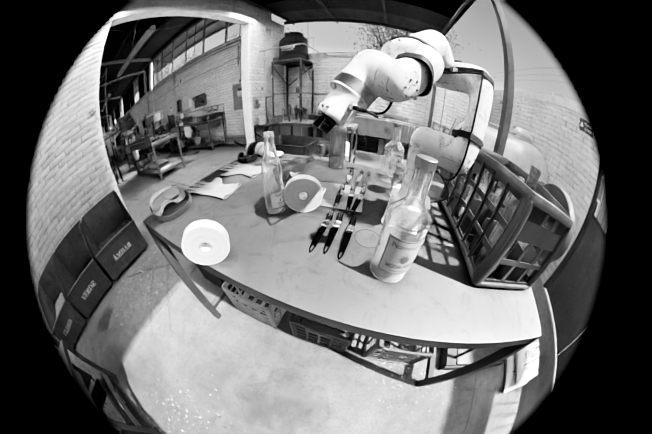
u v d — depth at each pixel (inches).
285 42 106.00
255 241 17.41
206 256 14.01
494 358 10.32
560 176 26.19
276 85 148.43
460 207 20.28
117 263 40.16
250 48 96.02
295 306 12.24
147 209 80.07
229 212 21.22
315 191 19.81
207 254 13.95
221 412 19.61
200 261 13.99
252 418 20.18
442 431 12.07
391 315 11.48
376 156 147.22
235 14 60.84
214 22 104.43
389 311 11.76
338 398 25.73
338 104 9.38
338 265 15.35
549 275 30.99
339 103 9.35
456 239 17.81
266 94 140.87
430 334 9.81
